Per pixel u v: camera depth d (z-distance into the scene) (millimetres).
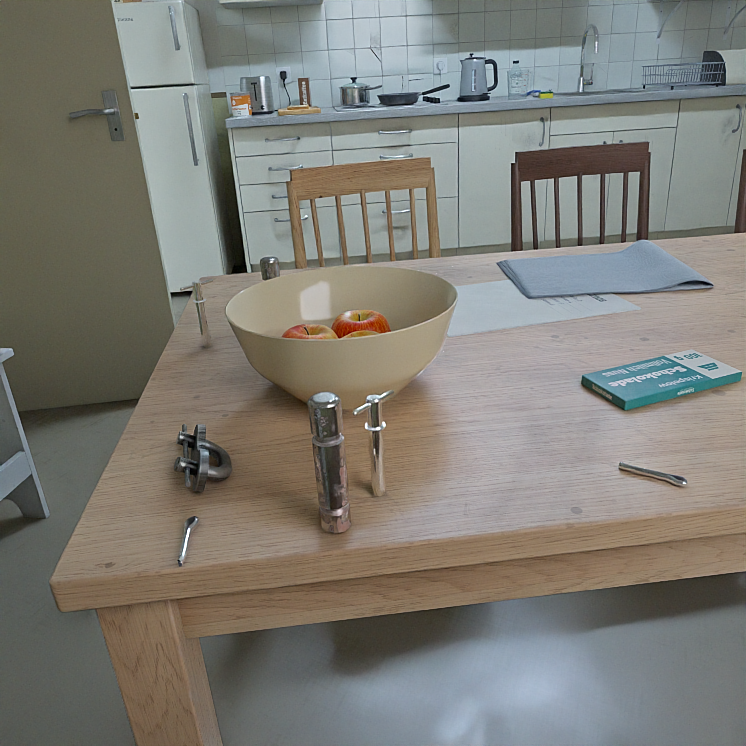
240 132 3417
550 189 3708
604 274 1121
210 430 708
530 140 3588
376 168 1719
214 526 555
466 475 604
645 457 615
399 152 3541
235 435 695
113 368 2462
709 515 542
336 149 3501
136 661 567
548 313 975
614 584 616
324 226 3658
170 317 2415
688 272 1054
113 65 2067
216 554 522
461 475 604
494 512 552
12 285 2292
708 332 881
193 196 3477
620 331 901
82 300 2346
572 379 773
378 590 589
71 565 520
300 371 661
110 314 2380
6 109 2075
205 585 517
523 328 931
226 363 874
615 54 3998
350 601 591
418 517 551
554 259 1217
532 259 1226
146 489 612
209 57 3780
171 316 2414
